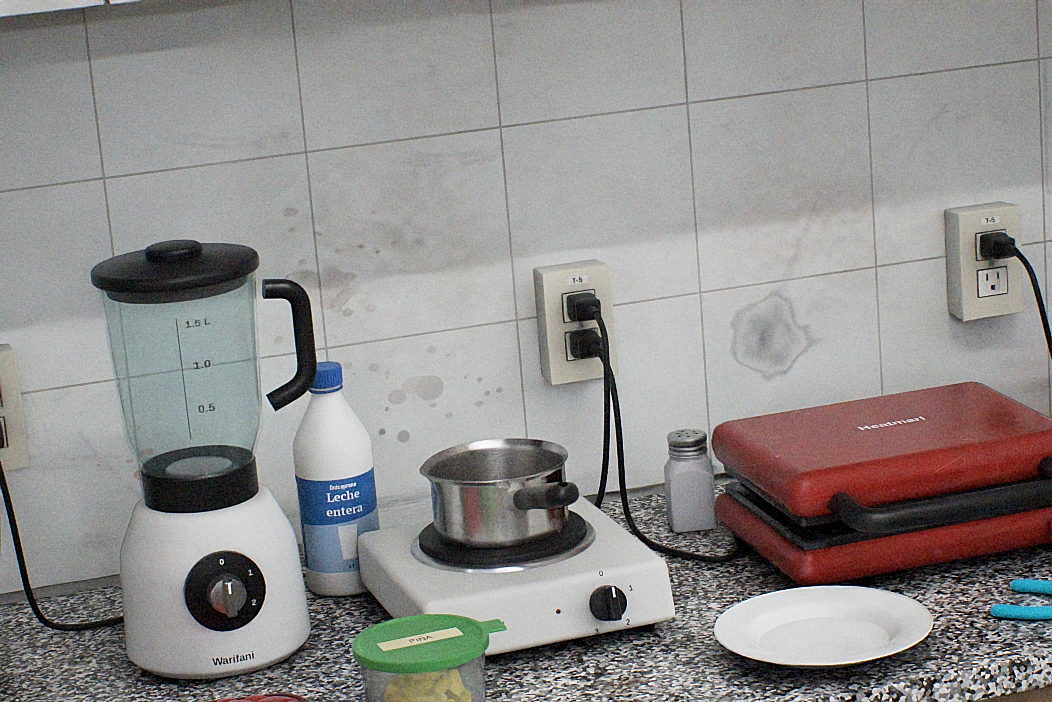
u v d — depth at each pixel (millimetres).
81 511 2512
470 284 2576
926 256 2715
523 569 2268
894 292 2714
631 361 2644
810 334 2696
